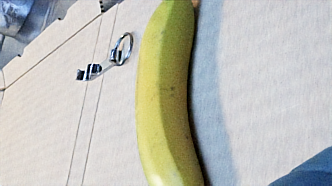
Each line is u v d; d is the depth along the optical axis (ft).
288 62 0.943
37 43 2.298
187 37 1.214
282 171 0.871
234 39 1.108
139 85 1.172
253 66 1.026
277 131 0.912
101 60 1.691
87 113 1.652
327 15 0.894
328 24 0.885
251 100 0.999
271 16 1.026
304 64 0.906
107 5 1.835
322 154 0.174
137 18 1.558
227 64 1.101
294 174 0.165
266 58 0.999
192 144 1.089
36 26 2.588
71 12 2.010
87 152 1.559
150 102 1.120
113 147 1.425
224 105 1.066
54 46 2.158
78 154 1.612
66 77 1.927
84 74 1.705
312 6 0.933
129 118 1.399
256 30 1.053
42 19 2.532
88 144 1.571
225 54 1.119
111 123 1.482
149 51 1.189
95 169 1.477
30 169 1.955
